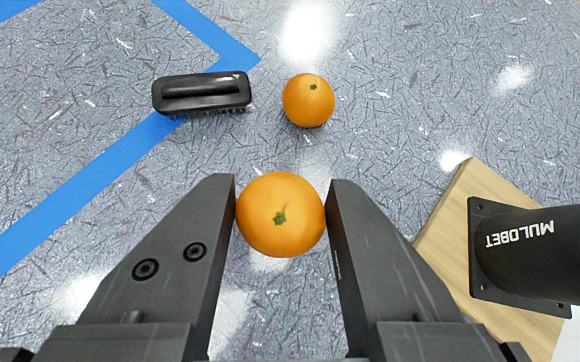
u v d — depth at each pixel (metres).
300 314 0.191
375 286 0.083
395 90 0.269
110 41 0.248
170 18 0.265
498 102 0.280
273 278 0.197
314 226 0.114
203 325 0.076
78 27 0.249
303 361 0.069
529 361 0.069
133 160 0.213
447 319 0.077
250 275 0.196
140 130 0.222
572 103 0.293
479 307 0.196
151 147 0.219
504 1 0.337
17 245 0.184
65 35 0.244
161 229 0.092
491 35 0.313
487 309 0.196
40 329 0.171
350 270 0.090
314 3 0.296
